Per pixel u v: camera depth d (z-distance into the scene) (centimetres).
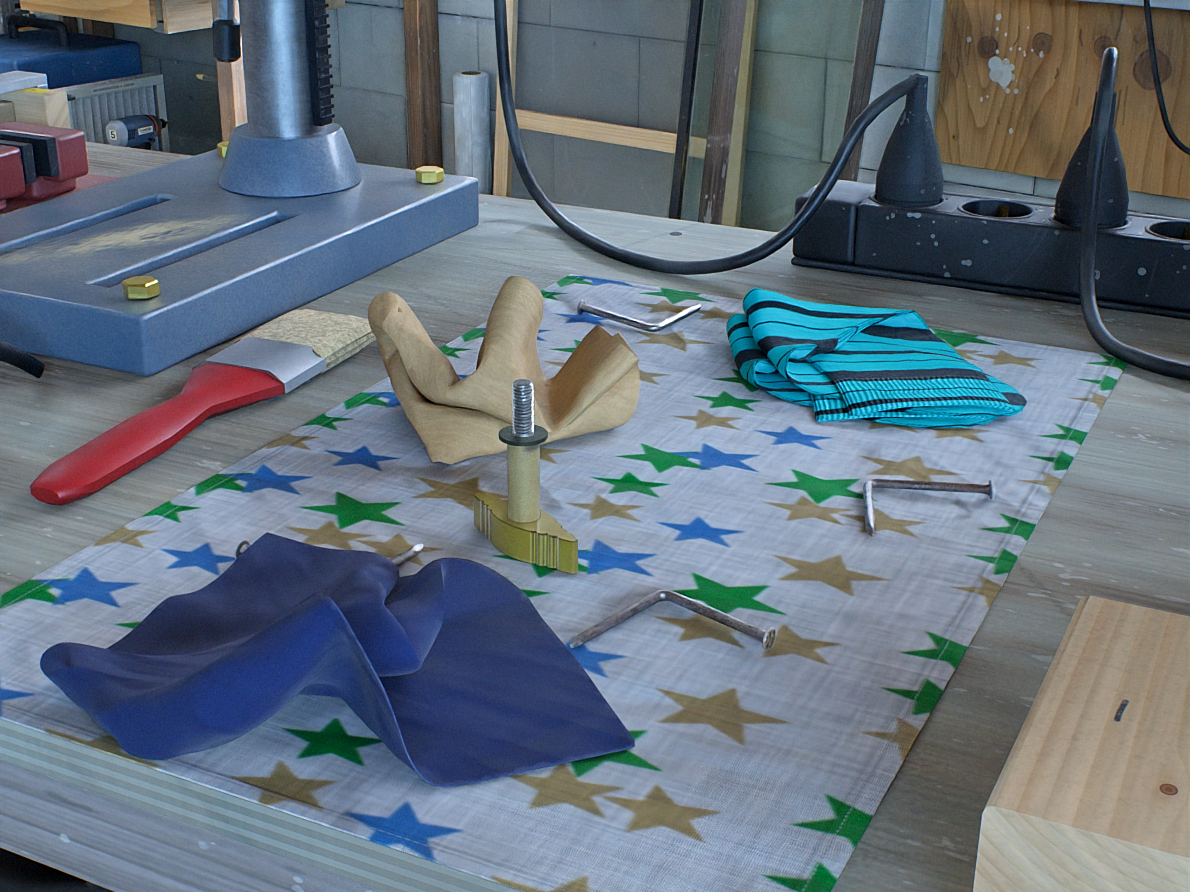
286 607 55.3
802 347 76.4
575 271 94.8
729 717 50.1
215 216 93.4
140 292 78.6
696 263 93.1
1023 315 87.6
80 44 388.3
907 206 92.5
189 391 72.5
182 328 79.3
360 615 49.5
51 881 117.2
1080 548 61.4
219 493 65.4
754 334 78.9
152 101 389.9
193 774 47.2
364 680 47.5
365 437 70.9
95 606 56.5
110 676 49.1
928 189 92.4
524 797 46.2
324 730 49.3
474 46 359.6
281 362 75.3
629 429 71.9
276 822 46.1
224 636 53.9
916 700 51.1
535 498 59.6
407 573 59.0
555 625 55.5
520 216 106.3
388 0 370.7
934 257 92.0
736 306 88.5
